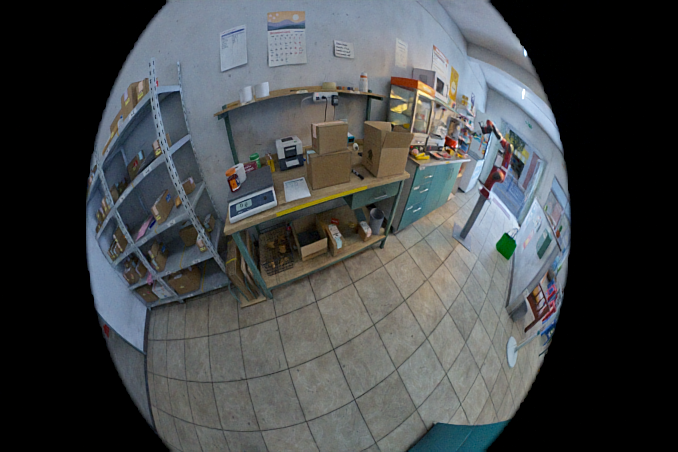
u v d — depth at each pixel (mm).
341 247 1300
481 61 741
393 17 665
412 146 1252
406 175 1034
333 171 839
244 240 1207
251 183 782
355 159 1177
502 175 859
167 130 545
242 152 1022
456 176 1754
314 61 839
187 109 584
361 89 941
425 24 692
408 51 940
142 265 618
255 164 932
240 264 977
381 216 1451
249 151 1048
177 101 492
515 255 1141
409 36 817
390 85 1120
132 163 333
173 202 734
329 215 1690
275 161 1177
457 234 1708
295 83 898
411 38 834
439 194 1731
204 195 1022
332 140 742
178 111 540
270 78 798
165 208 622
